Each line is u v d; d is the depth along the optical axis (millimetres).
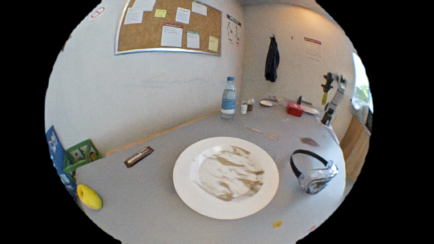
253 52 1409
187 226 101
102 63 407
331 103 362
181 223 106
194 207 133
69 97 245
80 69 263
